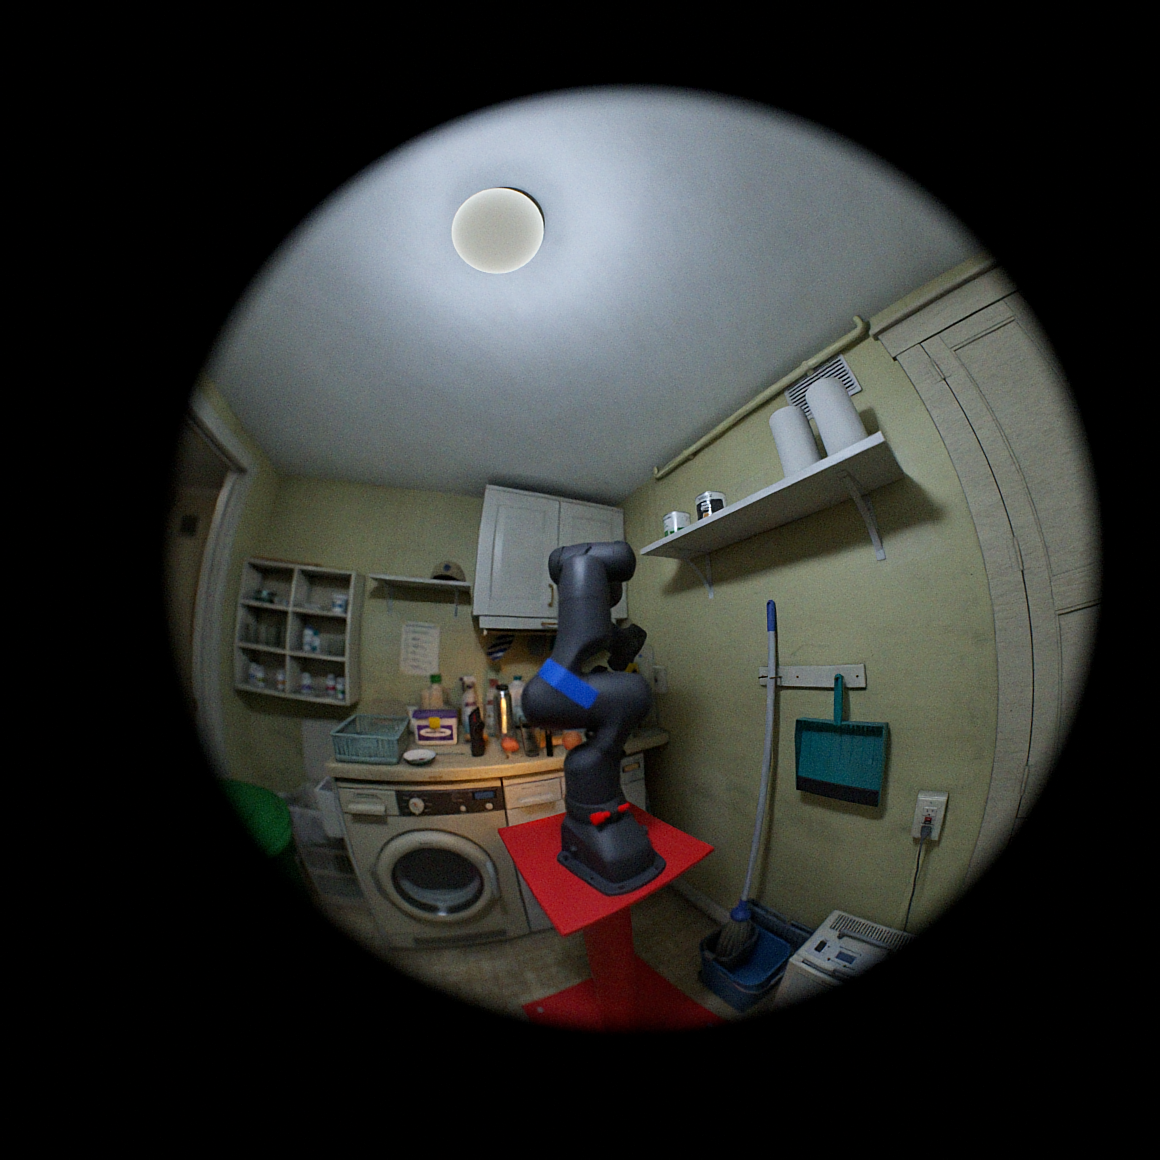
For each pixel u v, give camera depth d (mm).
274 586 865
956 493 416
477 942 492
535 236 357
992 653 320
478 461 1266
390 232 284
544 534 1465
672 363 821
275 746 661
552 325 659
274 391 514
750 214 354
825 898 430
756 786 775
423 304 499
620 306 619
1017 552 282
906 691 477
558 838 461
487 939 518
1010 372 246
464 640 1403
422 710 977
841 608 663
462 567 1488
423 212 274
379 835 524
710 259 480
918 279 363
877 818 431
